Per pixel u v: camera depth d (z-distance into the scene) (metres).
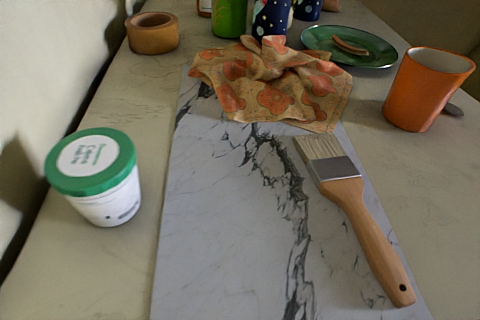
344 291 0.234
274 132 0.374
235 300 0.226
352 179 0.303
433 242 0.271
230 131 0.371
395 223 0.285
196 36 0.574
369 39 0.582
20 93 0.273
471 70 0.323
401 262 0.254
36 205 0.296
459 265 0.255
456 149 0.371
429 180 0.329
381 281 0.235
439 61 0.372
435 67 0.379
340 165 0.315
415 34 1.022
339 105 0.422
